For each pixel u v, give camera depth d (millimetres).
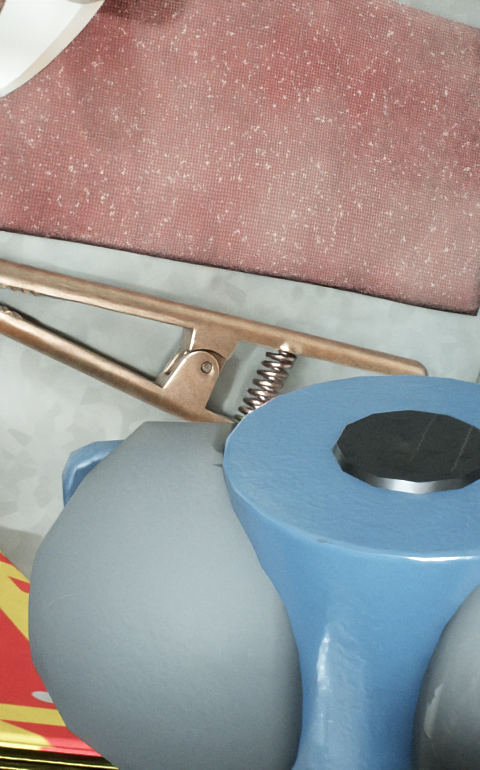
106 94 575
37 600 76
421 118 638
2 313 554
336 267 632
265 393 598
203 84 592
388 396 82
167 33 581
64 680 74
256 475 74
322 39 611
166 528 72
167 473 75
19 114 560
